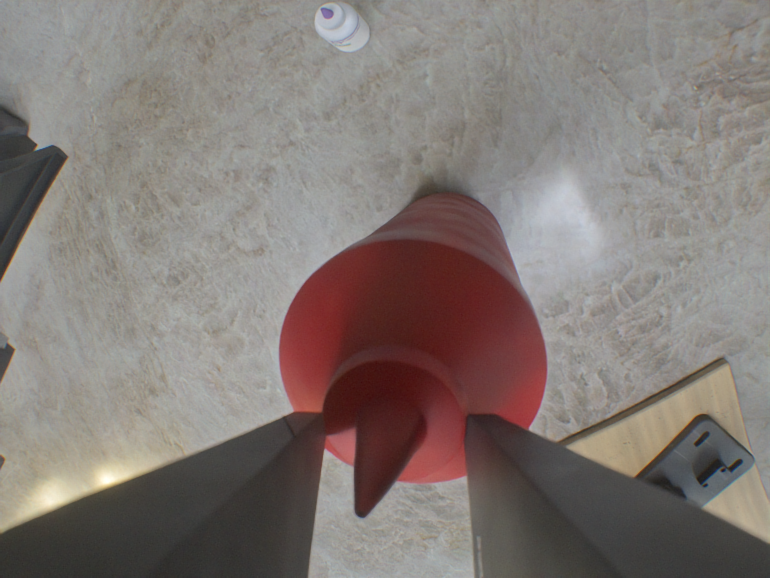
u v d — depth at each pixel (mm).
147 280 360
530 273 295
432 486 358
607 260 281
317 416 97
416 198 297
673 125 245
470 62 264
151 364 385
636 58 239
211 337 361
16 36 323
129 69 310
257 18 281
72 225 365
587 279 287
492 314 112
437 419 101
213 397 379
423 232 127
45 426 469
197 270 346
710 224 257
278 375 357
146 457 428
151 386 393
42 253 385
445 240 120
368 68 278
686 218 260
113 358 396
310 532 84
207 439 396
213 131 311
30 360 438
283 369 134
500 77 263
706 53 226
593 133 260
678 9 222
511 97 266
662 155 253
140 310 371
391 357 101
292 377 130
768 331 264
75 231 366
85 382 419
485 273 114
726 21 218
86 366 411
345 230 312
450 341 107
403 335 107
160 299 362
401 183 296
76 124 335
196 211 332
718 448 276
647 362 293
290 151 304
